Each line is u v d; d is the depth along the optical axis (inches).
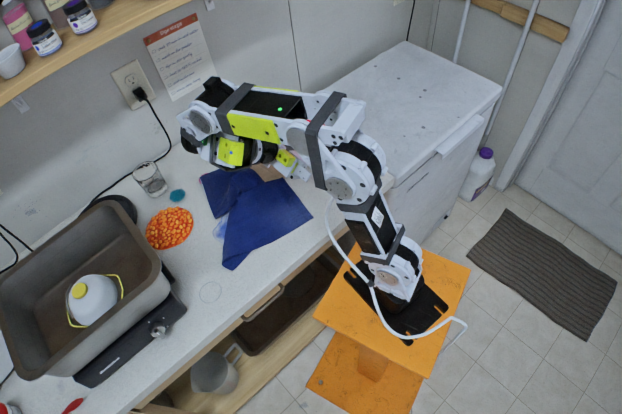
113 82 32.07
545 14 47.85
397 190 41.79
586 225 69.75
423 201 52.64
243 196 35.12
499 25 54.59
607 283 64.04
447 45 64.79
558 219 73.20
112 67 31.12
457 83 47.44
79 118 31.69
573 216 71.08
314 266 63.53
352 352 60.60
